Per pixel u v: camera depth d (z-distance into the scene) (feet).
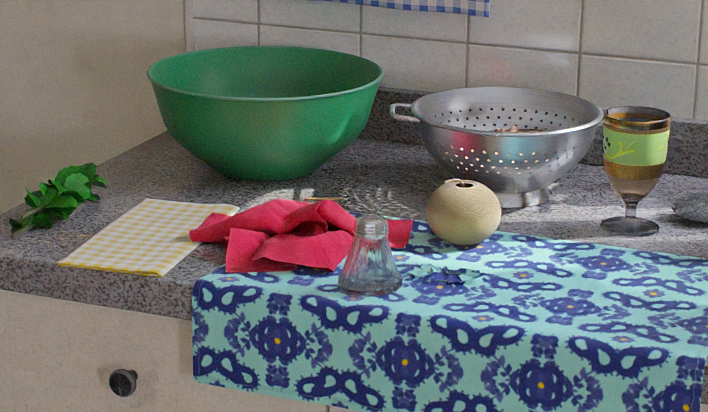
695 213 6.118
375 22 7.153
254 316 5.389
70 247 5.818
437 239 5.945
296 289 5.419
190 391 5.680
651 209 6.329
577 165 6.900
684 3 6.635
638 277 5.588
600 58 6.827
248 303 5.390
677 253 5.838
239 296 5.403
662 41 6.711
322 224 5.819
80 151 7.919
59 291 5.677
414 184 6.607
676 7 6.651
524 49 6.938
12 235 5.868
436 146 6.243
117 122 7.796
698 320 5.210
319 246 5.621
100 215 6.172
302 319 5.328
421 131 6.335
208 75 7.060
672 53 6.710
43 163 8.018
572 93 6.914
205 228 5.853
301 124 6.335
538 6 6.863
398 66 7.171
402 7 6.890
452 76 7.091
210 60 7.065
